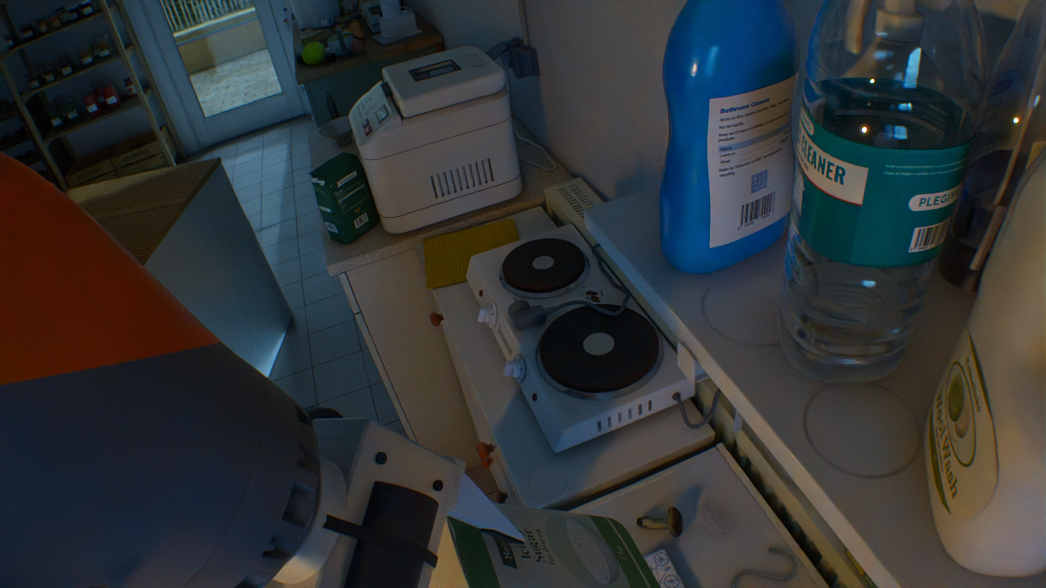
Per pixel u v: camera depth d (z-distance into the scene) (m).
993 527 0.213
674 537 0.756
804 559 0.699
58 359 0.145
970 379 0.236
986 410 0.215
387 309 1.424
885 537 0.261
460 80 1.209
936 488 0.259
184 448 0.180
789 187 0.412
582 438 0.865
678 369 0.894
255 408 0.214
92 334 0.157
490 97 1.239
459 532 0.383
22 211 0.149
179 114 3.998
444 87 1.192
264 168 3.772
